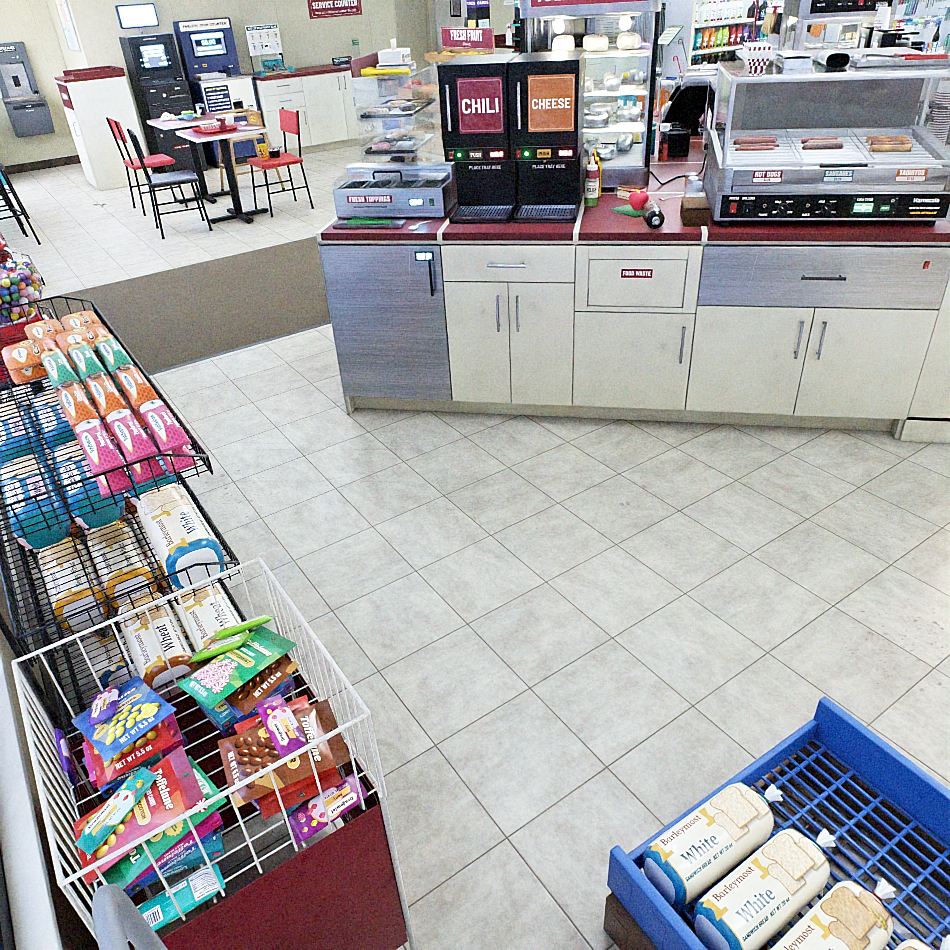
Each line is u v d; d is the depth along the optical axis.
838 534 2.613
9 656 1.762
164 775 1.184
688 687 2.095
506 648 2.254
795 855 1.432
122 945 0.686
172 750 1.322
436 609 2.410
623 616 2.339
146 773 1.180
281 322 4.549
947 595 2.337
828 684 2.077
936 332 2.823
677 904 1.437
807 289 2.824
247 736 1.237
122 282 5.370
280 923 1.245
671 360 3.081
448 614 2.388
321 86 8.909
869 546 2.551
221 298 4.969
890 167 2.653
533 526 2.745
